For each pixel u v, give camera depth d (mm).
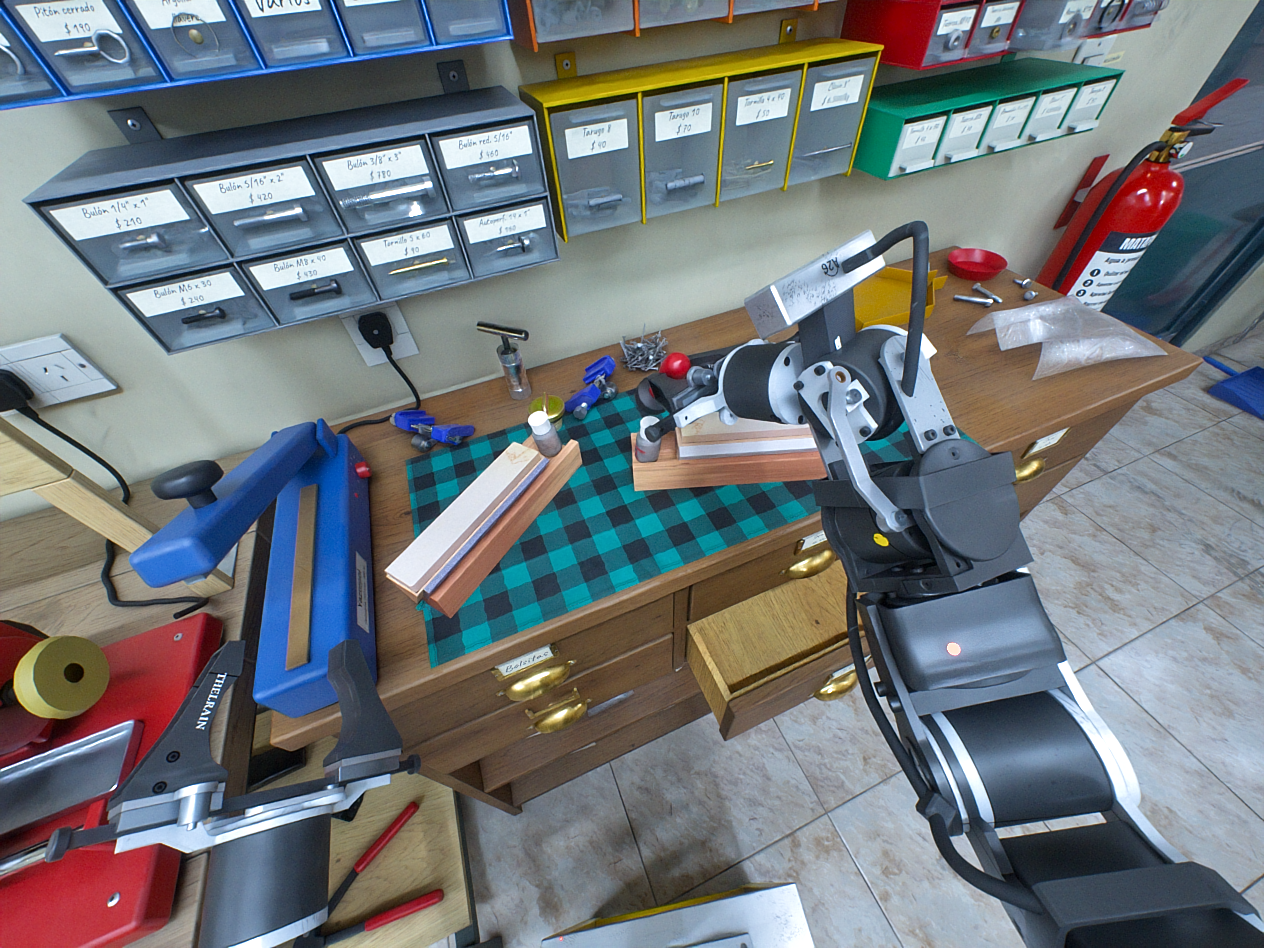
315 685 414
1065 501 1613
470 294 679
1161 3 614
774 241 814
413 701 525
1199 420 1815
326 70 473
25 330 521
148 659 457
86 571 580
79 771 393
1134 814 211
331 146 402
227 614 528
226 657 287
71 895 341
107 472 656
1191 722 1166
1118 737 1155
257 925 235
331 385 692
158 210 389
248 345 615
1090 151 954
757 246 808
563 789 1159
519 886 1045
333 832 977
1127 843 205
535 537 568
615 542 557
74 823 371
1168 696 1207
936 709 248
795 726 1217
